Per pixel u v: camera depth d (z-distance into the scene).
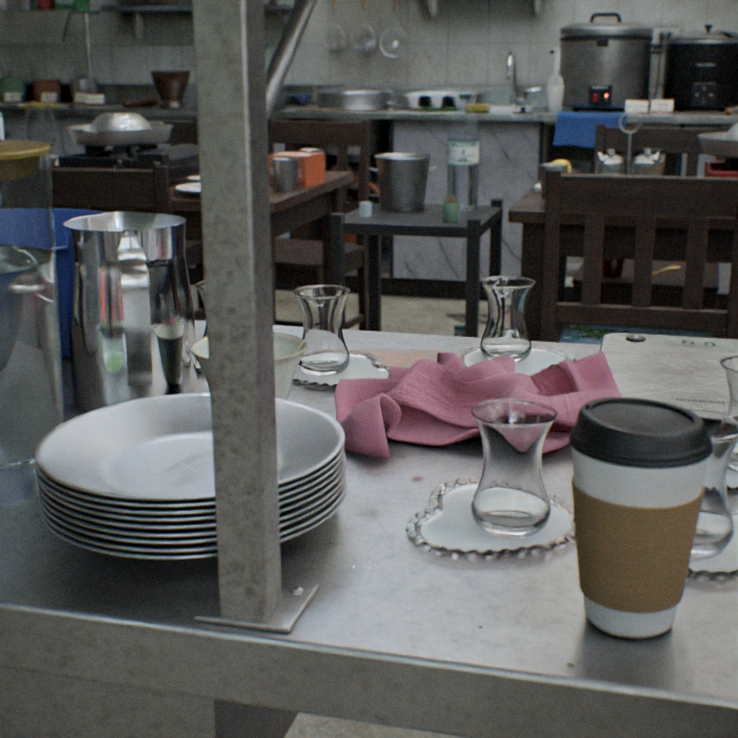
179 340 0.865
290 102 5.630
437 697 0.520
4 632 0.577
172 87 5.237
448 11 5.325
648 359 0.946
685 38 4.763
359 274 3.972
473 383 0.802
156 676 0.559
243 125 0.479
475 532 0.644
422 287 5.156
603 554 0.519
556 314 2.392
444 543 0.630
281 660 0.537
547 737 0.511
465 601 0.571
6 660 0.581
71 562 0.617
